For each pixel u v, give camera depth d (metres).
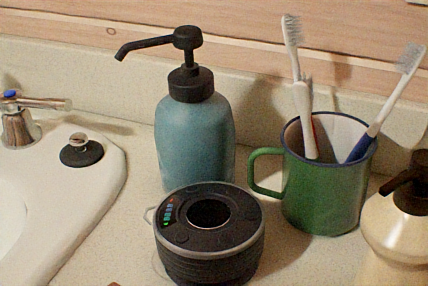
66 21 0.681
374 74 0.563
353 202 0.518
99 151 0.634
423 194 0.355
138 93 0.678
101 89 0.698
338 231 0.534
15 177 0.615
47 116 0.729
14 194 0.614
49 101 0.611
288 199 0.537
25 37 0.714
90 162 0.622
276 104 0.609
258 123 0.633
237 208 0.495
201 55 0.633
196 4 0.597
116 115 0.713
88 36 0.681
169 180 0.572
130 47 0.496
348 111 0.579
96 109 0.721
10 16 0.712
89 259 0.532
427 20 0.509
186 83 0.518
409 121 0.557
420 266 0.370
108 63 0.669
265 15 0.573
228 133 0.546
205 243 0.465
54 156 0.641
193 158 0.541
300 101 0.428
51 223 0.555
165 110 0.537
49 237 0.540
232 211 0.494
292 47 0.515
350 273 0.504
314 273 0.506
